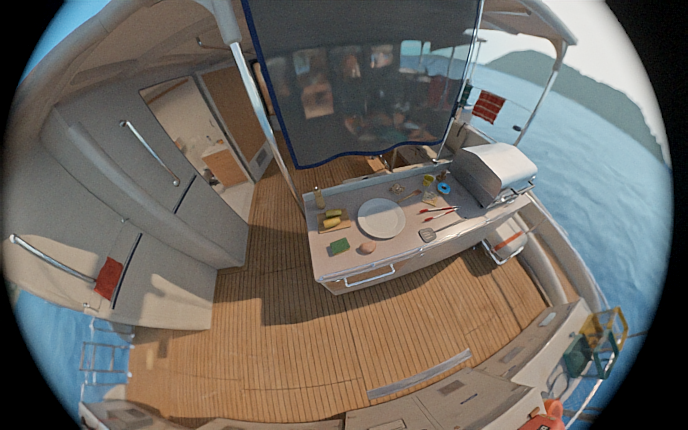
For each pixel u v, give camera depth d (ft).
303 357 3.458
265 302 4.566
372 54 1.551
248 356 3.467
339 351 3.505
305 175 8.612
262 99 12.377
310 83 1.739
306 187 7.948
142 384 2.146
